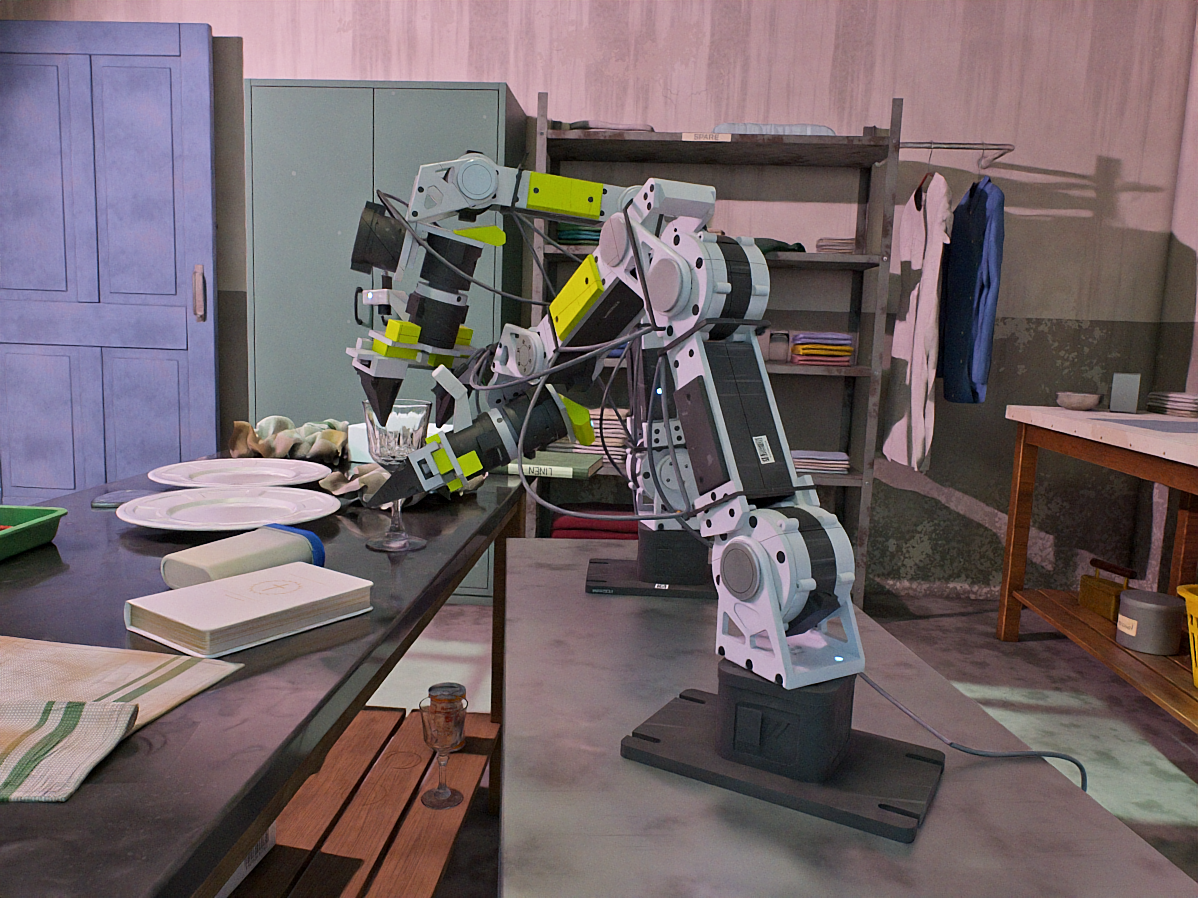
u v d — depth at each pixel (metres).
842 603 0.655
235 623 0.710
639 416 1.097
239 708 0.614
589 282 0.803
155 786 0.510
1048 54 3.277
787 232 3.433
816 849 0.557
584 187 1.001
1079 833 0.586
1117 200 3.324
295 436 1.641
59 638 0.733
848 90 3.348
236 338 3.662
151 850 0.449
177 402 3.569
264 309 3.165
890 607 3.407
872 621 1.008
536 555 1.243
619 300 0.818
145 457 3.608
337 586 0.815
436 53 3.450
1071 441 2.642
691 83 3.390
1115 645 2.541
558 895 0.503
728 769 0.634
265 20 3.485
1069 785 0.649
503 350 0.952
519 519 1.779
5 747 0.528
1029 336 3.413
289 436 1.637
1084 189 3.328
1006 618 3.052
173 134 3.434
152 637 0.736
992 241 2.872
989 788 0.640
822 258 3.032
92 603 0.823
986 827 0.589
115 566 0.944
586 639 0.916
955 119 3.332
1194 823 1.934
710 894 0.508
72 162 3.466
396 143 3.052
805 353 3.155
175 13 3.509
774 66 3.358
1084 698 2.597
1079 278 3.371
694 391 0.683
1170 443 2.060
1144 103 3.273
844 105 3.356
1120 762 2.206
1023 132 3.319
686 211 0.748
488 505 1.331
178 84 3.408
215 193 3.590
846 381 3.486
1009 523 3.043
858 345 3.432
